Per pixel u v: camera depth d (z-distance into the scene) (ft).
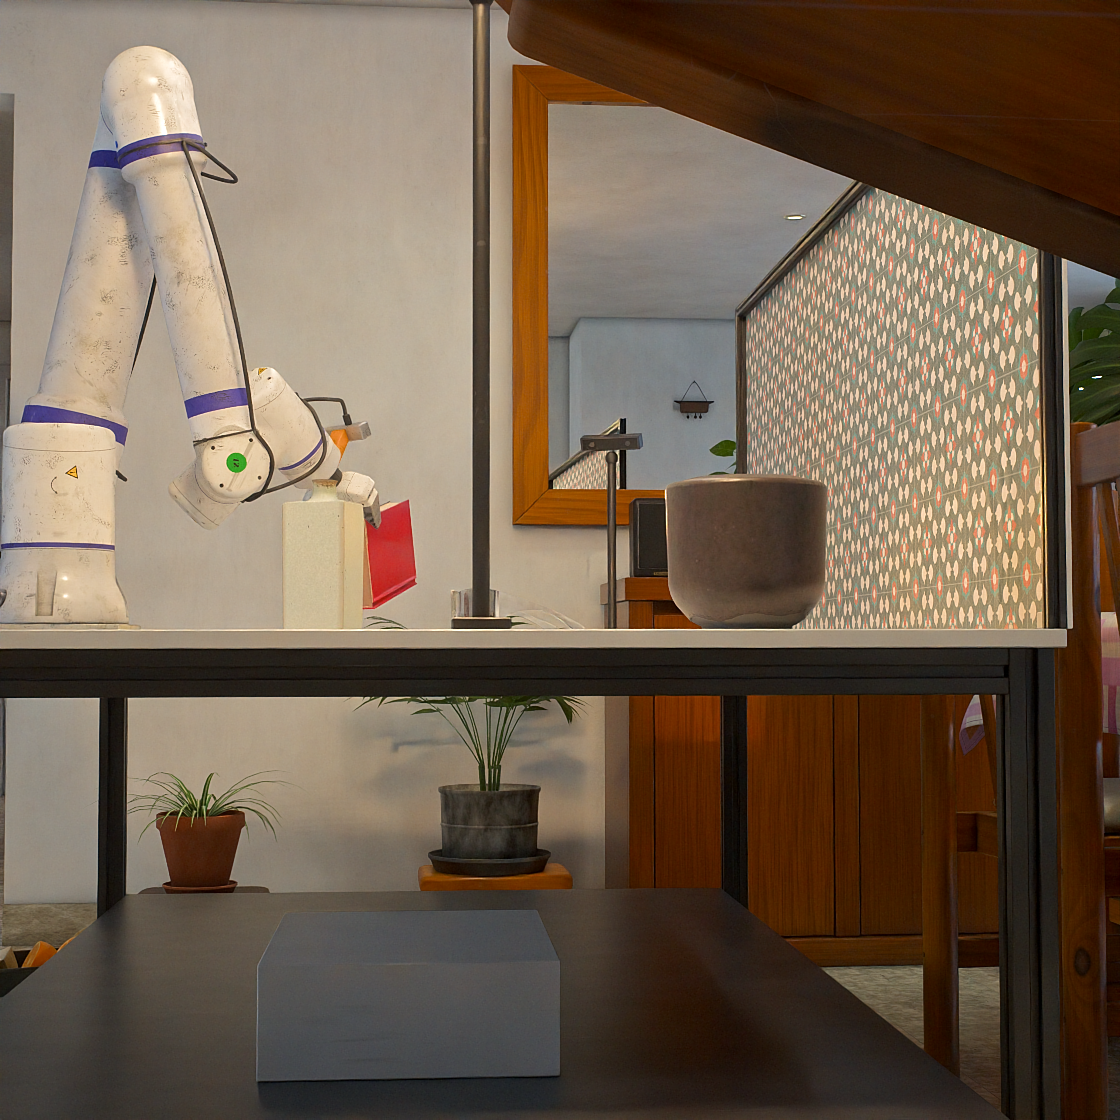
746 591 6.381
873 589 8.991
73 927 14.910
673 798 13.880
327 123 15.479
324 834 15.189
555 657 6.194
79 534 8.629
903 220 8.444
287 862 15.149
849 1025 7.840
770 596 6.392
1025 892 6.272
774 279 11.280
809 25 0.686
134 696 6.086
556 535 15.497
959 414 7.558
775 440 11.492
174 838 13.805
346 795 15.222
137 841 15.040
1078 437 8.407
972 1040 11.229
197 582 15.189
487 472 6.285
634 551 14.735
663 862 13.849
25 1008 8.241
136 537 15.159
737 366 12.523
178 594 15.170
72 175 15.253
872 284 9.024
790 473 11.022
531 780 15.376
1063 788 8.443
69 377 9.247
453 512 15.422
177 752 15.106
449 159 15.565
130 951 9.792
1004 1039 6.349
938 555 7.861
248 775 15.153
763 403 11.899
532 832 14.150
